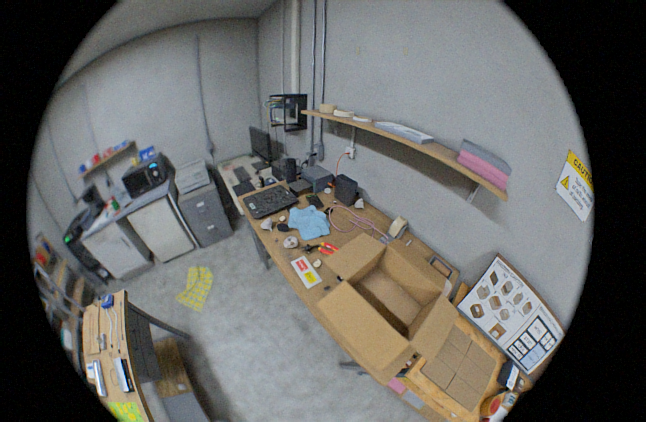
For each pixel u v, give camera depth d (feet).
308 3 1.975
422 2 0.715
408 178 2.550
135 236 4.148
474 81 0.994
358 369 1.944
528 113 0.541
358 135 3.067
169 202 4.495
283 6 2.442
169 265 5.099
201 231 5.559
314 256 2.502
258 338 3.669
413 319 1.632
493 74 0.712
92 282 2.944
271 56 4.061
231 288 4.806
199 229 5.463
